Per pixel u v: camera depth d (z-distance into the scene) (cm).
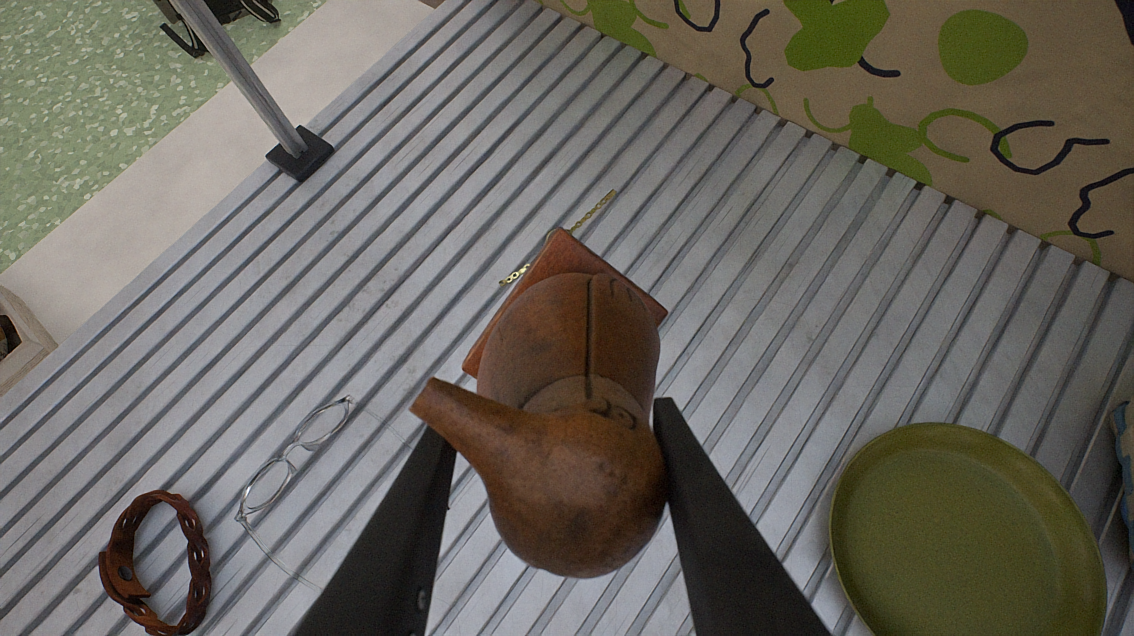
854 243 62.6
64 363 64.1
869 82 59.6
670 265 64.3
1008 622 47.2
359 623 7.2
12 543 56.4
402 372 60.5
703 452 10.0
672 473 9.8
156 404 61.2
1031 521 49.9
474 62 77.6
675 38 71.0
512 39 79.9
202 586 52.2
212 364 63.3
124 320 65.6
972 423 54.1
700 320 60.3
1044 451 52.7
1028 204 59.1
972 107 55.1
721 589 7.4
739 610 7.1
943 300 59.2
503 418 9.6
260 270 66.9
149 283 67.4
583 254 20.9
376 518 8.8
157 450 59.2
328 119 75.5
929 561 49.4
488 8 82.6
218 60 59.2
